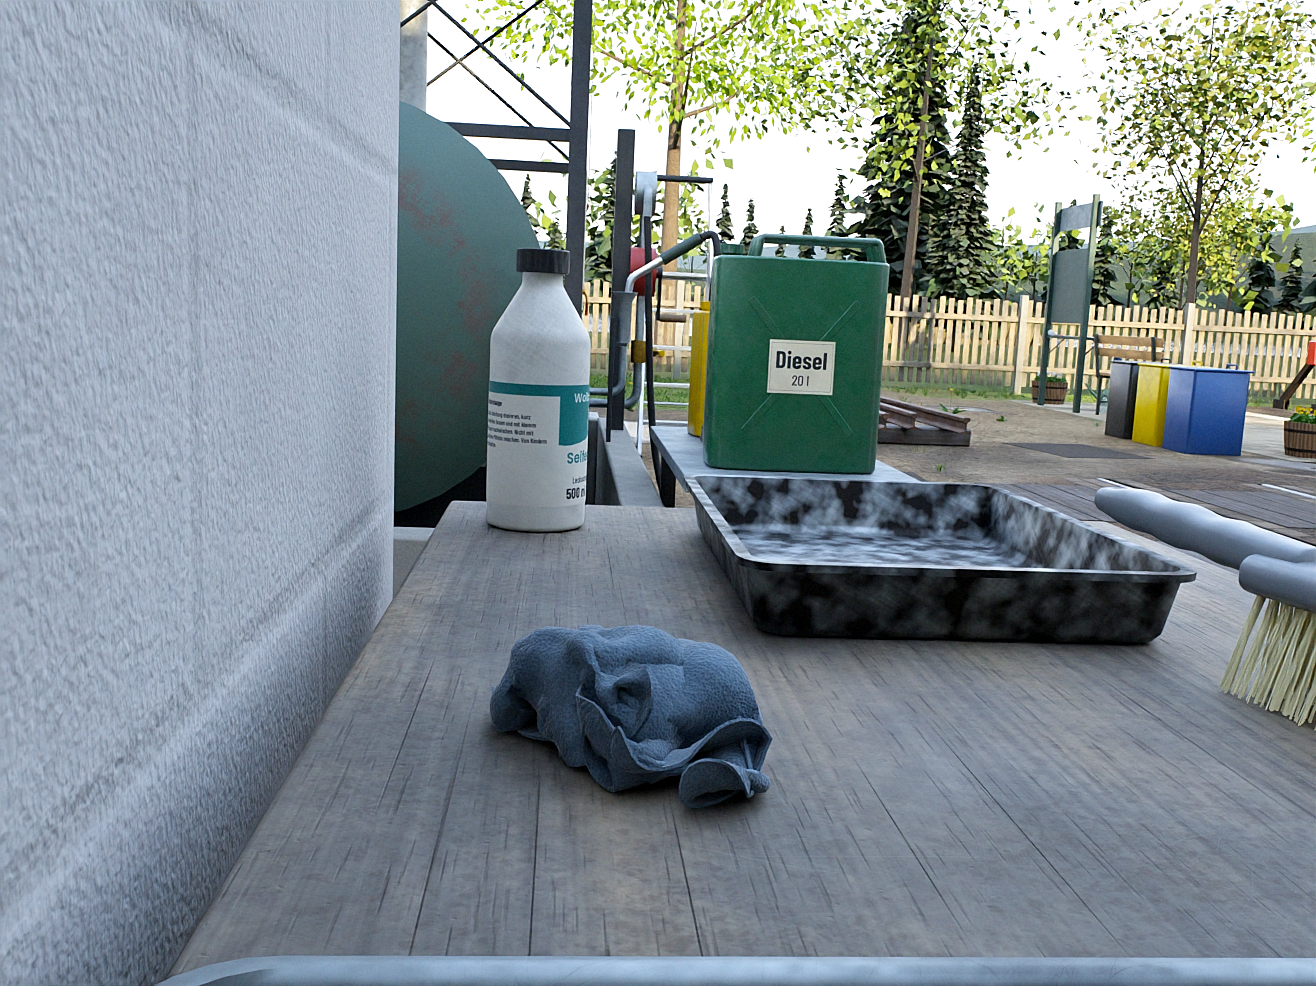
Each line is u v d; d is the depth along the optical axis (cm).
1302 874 36.0
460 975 27.3
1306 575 50.8
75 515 34.8
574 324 83.8
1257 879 35.5
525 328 82.4
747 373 239.6
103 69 35.8
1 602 30.4
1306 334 1644.3
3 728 30.7
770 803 39.4
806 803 39.6
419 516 292.3
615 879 33.7
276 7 56.1
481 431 265.1
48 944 33.9
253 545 55.2
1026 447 907.6
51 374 32.9
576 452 84.8
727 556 68.8
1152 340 1157.2
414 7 876.4
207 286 46.8
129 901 40.4
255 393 54.6
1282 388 1657.3
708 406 246.0
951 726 47.8
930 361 1615.1
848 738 45.9
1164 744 46.8
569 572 72.3
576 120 781.9
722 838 36.7
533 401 82.7
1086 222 1307.9
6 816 31.1
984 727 47.9
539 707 42.7
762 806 39.2
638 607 64.6
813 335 239.4
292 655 64.1
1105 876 35.3
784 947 30.5
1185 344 1628.6
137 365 39.5
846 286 238.5
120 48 37.1
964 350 1616.3
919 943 31.0
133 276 38.8
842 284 238.3
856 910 32.6
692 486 82.0
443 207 252.3
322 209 68.0
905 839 37.2
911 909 32.8
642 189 419.0
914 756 44.3
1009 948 30.9
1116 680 55.1
